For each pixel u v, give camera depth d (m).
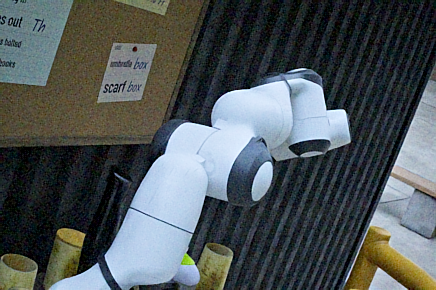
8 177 1.571
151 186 1.257
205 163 1.317
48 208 1.746
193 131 1.353
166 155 1.281
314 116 1.653
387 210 7.901
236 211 2.507
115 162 1.847
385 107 3.243
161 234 1.238
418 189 7.351
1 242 1.666
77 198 1.818
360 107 2.972
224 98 1.389
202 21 1.848
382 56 2.942
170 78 1.848
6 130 1.483
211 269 1.900
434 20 3.266
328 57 2.561
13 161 1.564
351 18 2.614
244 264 2.746
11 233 1.667
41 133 1.567
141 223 1.245
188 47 1.852
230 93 1.392
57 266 1.681
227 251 1.952
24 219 1.666
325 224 3.201
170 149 1.341
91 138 1.699
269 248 2.828
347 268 3.721
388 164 3.592
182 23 1.793
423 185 7.376
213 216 2.406
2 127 1.471
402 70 3.203
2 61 1.399
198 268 1.920
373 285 5.129
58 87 1.551
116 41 1.634
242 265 2.743
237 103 1.372
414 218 7.413
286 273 3.076
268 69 2.297
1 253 1.678
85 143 1.689
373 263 2.617
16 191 1.637
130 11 1.628
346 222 3.468
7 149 1.536
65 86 1.566
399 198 8.646
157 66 1.787
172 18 1.755
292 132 1.663
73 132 1.647
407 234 7.253
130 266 1.236
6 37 1.382
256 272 2.851
